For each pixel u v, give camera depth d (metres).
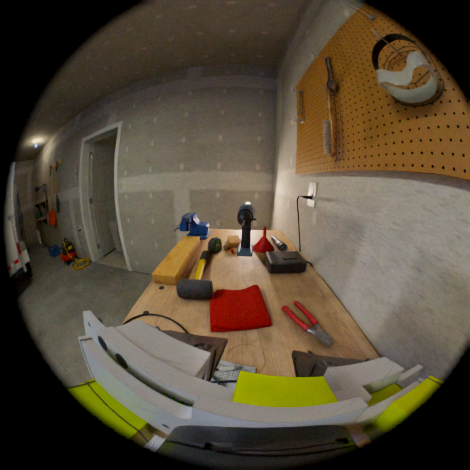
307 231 0.743
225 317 0.329
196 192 1.552
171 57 0.816
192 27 0.436
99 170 1.647
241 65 1.160
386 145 0.227
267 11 0.307
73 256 1.389
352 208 0.409
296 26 0.413
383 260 0.275
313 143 0.599
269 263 0.548
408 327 0.147
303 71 0.586
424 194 0.160
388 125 0.202
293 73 0.736
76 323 0.541
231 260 0.643
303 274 0.552
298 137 0.768
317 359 0.067
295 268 0.552
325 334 0.268
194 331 0.284
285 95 0.986
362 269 0.348
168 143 1.374
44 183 0.994
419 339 0.102
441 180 0.112
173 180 1.492
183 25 0.374
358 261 0.369
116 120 1.161
